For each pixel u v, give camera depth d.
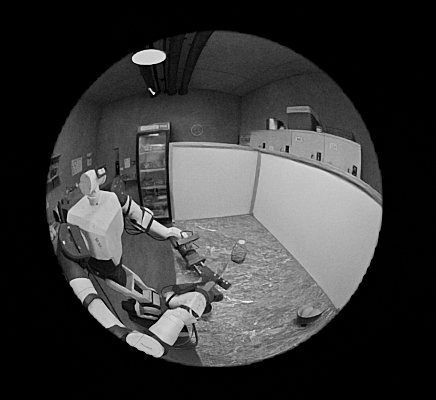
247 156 1.226
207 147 1.091
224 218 1.384
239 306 0.492
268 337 0.234
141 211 0.654
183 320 0.198
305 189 0.742
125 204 0.529
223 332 0.324
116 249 0.345
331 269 0.414
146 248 1.787
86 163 1.490
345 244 0.356
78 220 0.173
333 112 0.544
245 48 0.460
